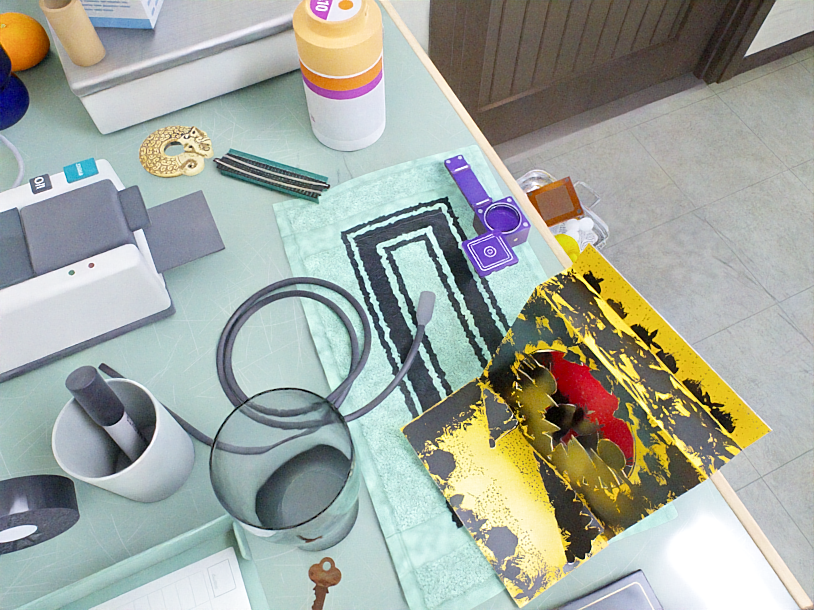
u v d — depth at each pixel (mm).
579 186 1653
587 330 425
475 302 580
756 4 1604
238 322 568
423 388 541
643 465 418
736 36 1684
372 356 555
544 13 1399
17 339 505
